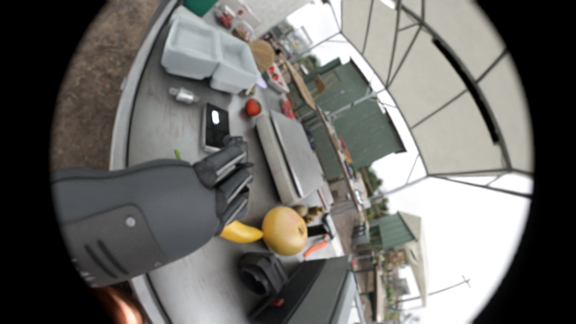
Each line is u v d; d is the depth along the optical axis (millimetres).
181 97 213
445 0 337
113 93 511
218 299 144
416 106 1628
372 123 3310
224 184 75
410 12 797
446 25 527
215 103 316
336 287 187
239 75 304
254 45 422
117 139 87
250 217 282
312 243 439
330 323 113
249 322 153
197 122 253
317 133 4041
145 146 151
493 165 611
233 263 200
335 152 1908
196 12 300
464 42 463
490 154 635
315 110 2055
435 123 1365
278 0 2302
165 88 201
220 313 132
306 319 130
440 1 387
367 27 1657
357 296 198
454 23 433
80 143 302
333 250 555
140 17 655
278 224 250
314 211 494
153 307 56
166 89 203
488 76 405
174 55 178
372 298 1525
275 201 375
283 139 375
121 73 560
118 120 90
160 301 84
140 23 669
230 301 156
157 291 89
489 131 553
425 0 516
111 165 78
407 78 1548
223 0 492
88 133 351
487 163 686
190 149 222
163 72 201
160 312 58
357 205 1696
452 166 1239
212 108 284
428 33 766
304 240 263
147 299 57
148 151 153
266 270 172
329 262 288
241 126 375
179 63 197
